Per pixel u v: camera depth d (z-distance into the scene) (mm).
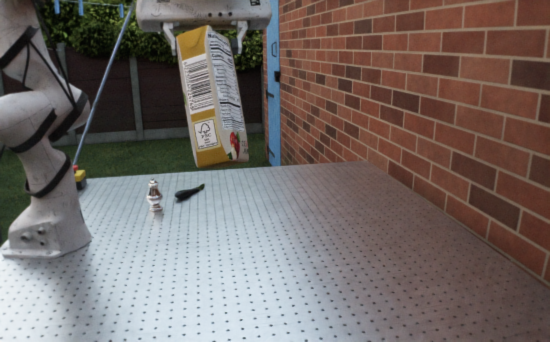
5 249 967
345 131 2268
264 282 840
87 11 6334
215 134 540
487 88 1108
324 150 2674
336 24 2261
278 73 3868
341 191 1352
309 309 748
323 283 831
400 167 1668
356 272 867
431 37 1360
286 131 3761
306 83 2973
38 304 760
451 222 1094
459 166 1271
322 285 824
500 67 1047
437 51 1334
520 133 998
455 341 644
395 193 1322
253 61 5974
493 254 915
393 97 1679
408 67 1535
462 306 734
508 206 1061
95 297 788
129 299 783
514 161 1027
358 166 1624
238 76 6069
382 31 1718
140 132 6019
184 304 768
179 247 994
